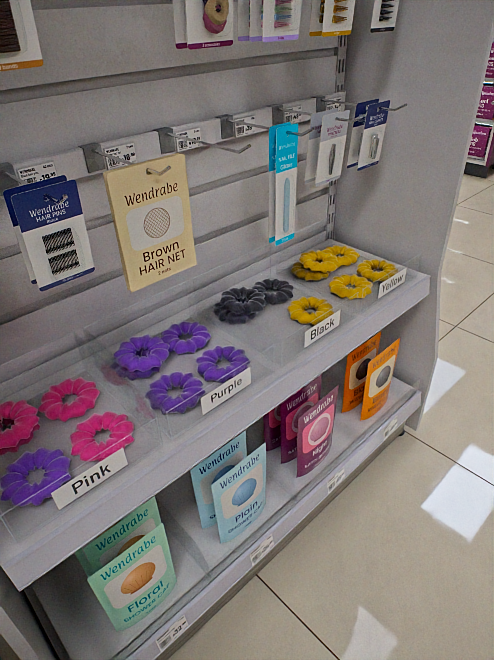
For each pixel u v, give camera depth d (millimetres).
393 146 989
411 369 1221
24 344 740
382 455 1269
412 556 1034
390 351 1071
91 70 638
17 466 607
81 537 579
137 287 638
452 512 1119
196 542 881
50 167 632
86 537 584
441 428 1341
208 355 793
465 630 904
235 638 909
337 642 897
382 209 1078
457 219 2590
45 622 795
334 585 988
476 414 1381
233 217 946
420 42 856
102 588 673
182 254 668
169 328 863
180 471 667
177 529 905
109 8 620
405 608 944
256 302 890
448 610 937
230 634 915
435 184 956
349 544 1063
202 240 924
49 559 555
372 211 1101
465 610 935
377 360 1040
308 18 865
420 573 1002
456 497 1153
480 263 2157
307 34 880
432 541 1061
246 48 798
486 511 1118
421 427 1347
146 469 624
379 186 1057
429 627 912
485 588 969
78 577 831
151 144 727
